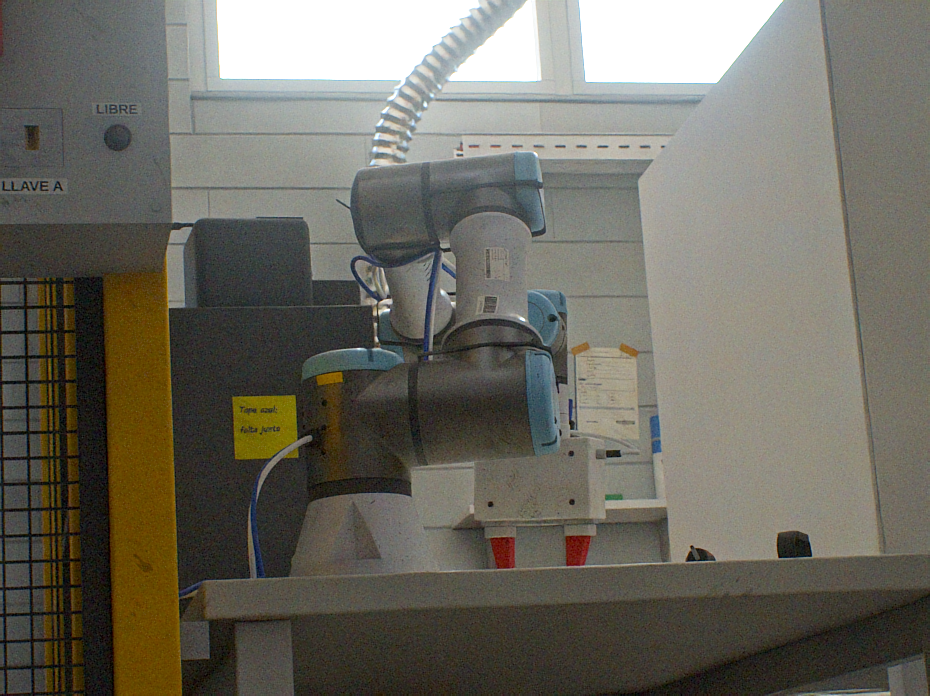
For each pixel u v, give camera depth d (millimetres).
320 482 1827
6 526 4600
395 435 1825
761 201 3058
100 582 1650
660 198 3561
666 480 3562
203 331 2615
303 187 4914
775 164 2995
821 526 2847
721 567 1758
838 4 2812
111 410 1670
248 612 1673
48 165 1572
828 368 2809
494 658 2134
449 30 4817
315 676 2194
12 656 4537
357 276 2132
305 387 1860
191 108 4912
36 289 4736
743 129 3129
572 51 5204
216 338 2616
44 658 4550
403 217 1983
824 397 2826
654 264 3604
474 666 2203
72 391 2677
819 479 2851
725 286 3229
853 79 2789
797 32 2896
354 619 1734
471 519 4682
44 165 1571
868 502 2681
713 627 1983
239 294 2683
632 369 4964
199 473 2572
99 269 1684
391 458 1829
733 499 3213
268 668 1686
